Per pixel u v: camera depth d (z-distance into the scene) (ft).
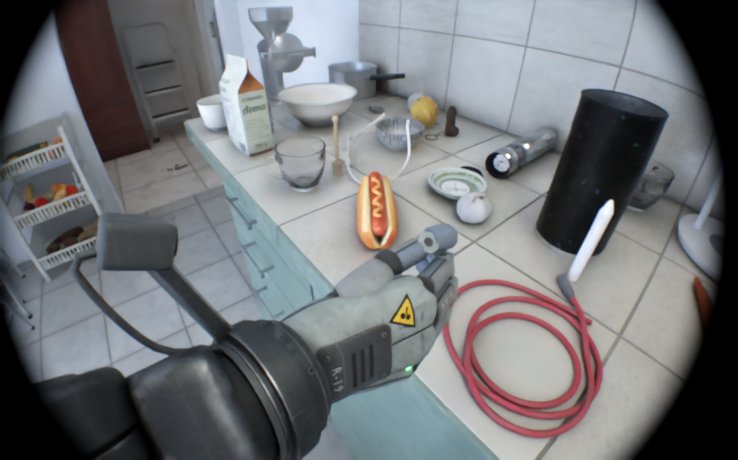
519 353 0.989
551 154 2.205
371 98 3.284
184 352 0.350
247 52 6.246
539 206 1.670
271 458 0.374
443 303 0.624
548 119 2.214
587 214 1.216
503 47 2.276
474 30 2.404
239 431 0.334
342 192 1.789
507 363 0.963
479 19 2.334
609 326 1.050
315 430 0.392
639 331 1.022
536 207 1.662
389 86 3.398
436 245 0.640
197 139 2.474
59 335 4.154
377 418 1.836
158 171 8.316
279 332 0.440
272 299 3.094
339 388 0.476
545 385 0.896
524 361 0.965
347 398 2.212
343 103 2.439
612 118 1.014
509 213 1.619
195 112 10.965
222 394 0.340
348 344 0.475
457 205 1.553
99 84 7.784
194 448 0.313
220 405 0.335
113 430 0.264
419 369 0.957
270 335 0.420
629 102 1.183
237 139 2.187
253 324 0.441
